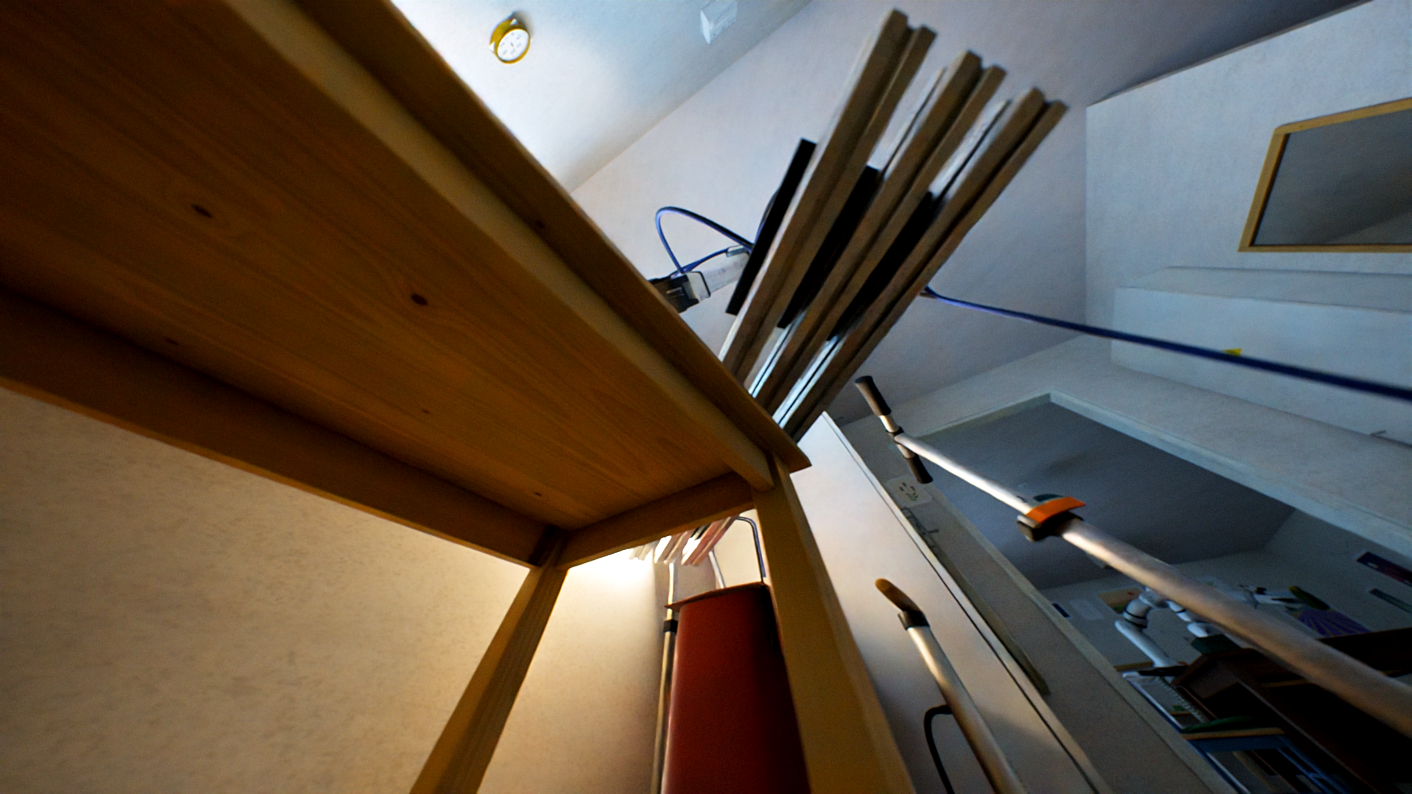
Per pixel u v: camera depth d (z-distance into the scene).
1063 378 2.002
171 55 0.197
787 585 0.285
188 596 0.310
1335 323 1.065
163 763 0.259
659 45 0.942
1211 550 4.601
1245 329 1.273
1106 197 1.583
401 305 0.302
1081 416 2.714
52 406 0.312
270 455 0.347
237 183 0.239
